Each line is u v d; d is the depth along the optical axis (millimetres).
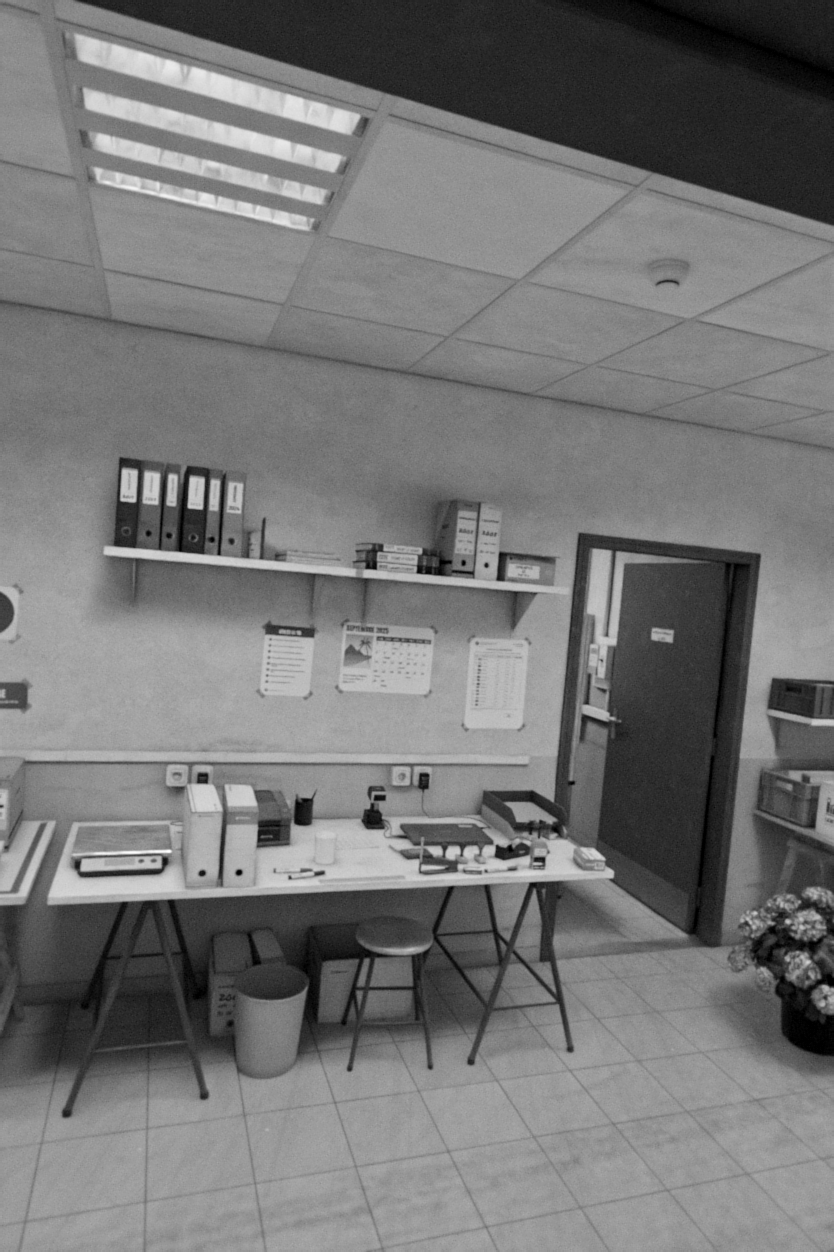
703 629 4325
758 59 392
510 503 3609
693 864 4284
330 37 390
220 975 2980
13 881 2462
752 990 3728
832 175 473
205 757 3239
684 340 2703
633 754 4876
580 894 4772
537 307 2508
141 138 1708
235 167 1797
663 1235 2225
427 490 3476
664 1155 2551
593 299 2400
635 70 395
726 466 3975
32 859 2654
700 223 1879
